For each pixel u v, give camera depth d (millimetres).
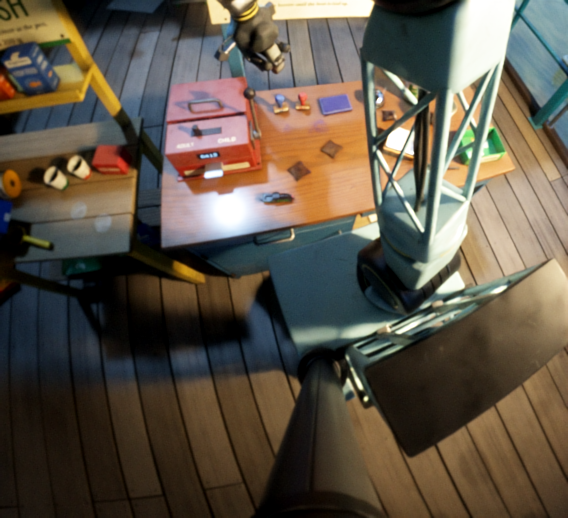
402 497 800
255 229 750
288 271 498
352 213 880
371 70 239
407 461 928
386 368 257
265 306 1226
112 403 638
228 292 1198
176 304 1060
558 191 2246
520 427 1132
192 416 773
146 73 1734
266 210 794
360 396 430
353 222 1135
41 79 466
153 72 1759
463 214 359
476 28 181
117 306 917
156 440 630
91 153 705
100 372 694
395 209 342
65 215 562
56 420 447
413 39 185
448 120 211
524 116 2657
